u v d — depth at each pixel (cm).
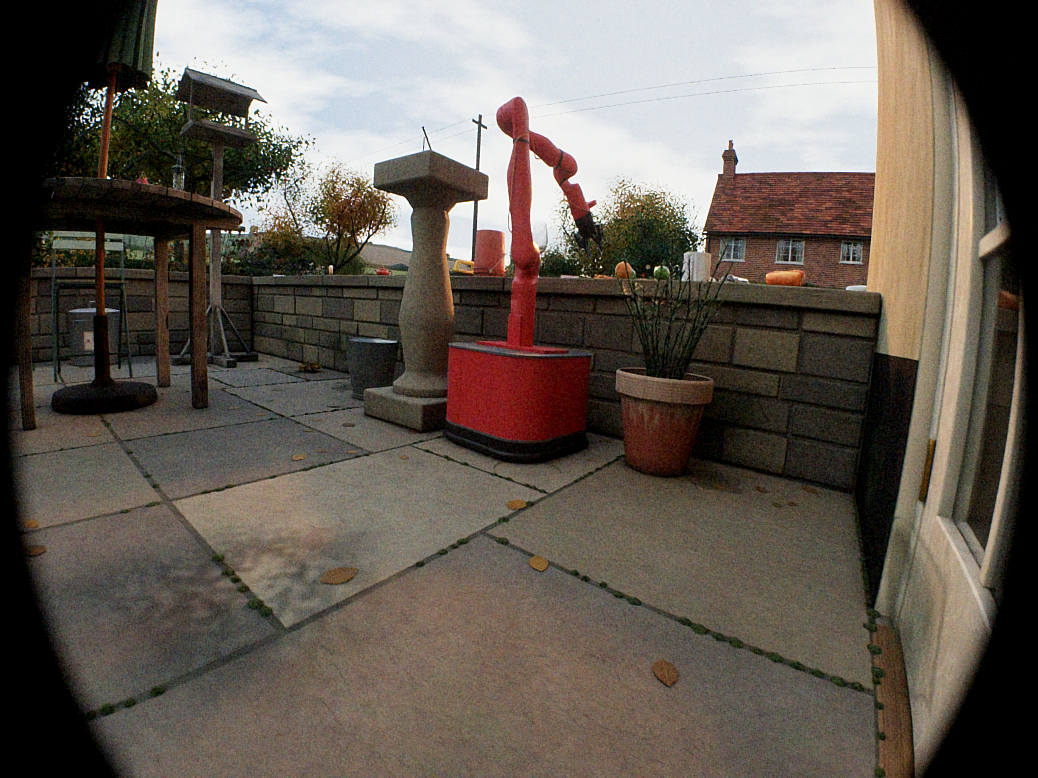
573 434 161.6
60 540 73.4
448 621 69.2
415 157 165.1
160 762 39.5
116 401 162.4
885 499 82.4
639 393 139.2
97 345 167.6
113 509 89.2
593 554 92.8
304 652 59.4
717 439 165.2
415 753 46.8
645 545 98.2
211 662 54.8
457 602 74.1
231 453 132.6
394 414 181.2
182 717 45.7
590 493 125.7
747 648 66.8
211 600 66.8
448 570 83.1
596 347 192.1
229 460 126.8
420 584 78.1
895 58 110.8
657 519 112.0
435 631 66.7
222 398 202.3
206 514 93.7
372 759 45.4
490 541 95.0
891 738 47.9
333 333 311.1
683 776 45.7
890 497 77.6
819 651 65.6
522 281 161.4
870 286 175.5
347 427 172.7
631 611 75.0
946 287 65.8
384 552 87.2
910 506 71.4
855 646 66.3
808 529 110.5
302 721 48.7
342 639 62.9
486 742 49.1
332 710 50.9
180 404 184.5
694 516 115.3
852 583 85.2
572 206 183.3
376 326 280.5
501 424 146.6
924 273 69.9
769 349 151.9
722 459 164.5
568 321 198.7
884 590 74.5
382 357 221.3
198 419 164.8
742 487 139.3
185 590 68.0
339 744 46.6
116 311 269.0
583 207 182.4
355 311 292.6
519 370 142.7
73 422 143.8
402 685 56.0
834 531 109.8
